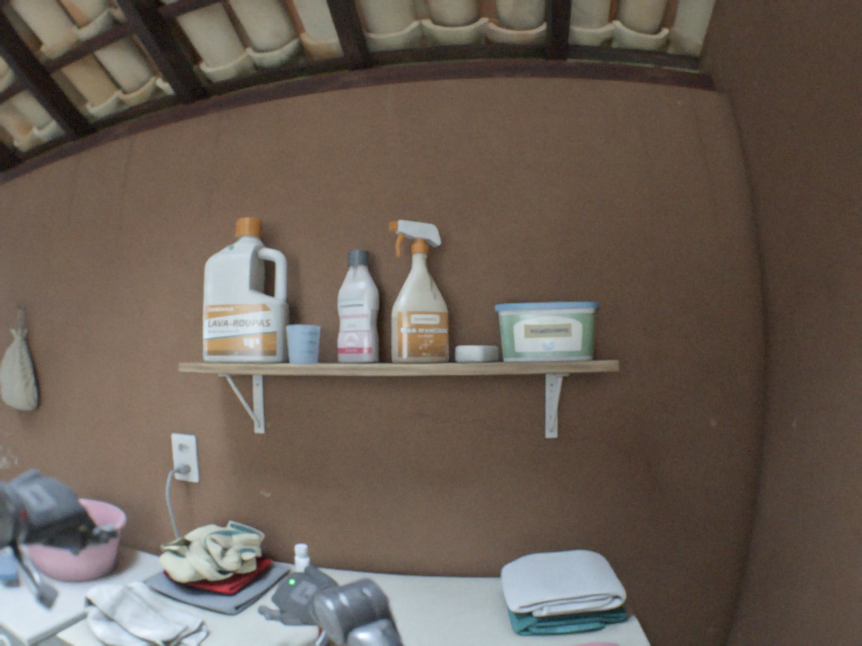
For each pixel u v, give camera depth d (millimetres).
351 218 1093
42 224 1228
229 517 1087
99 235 1186
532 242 1044
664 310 1002
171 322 1134
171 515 1001
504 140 1064
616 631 699
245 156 1138
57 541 359
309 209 1107
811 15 548
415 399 1053
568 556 907
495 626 772
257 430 1084
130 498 1126
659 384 994
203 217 1141
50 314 1198
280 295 1006
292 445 1078
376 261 1080
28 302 1217
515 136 1062
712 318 987
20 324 1218
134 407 1136
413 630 765
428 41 1279
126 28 1001
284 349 991
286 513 1071
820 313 726
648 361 1000
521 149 1059
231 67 1242
